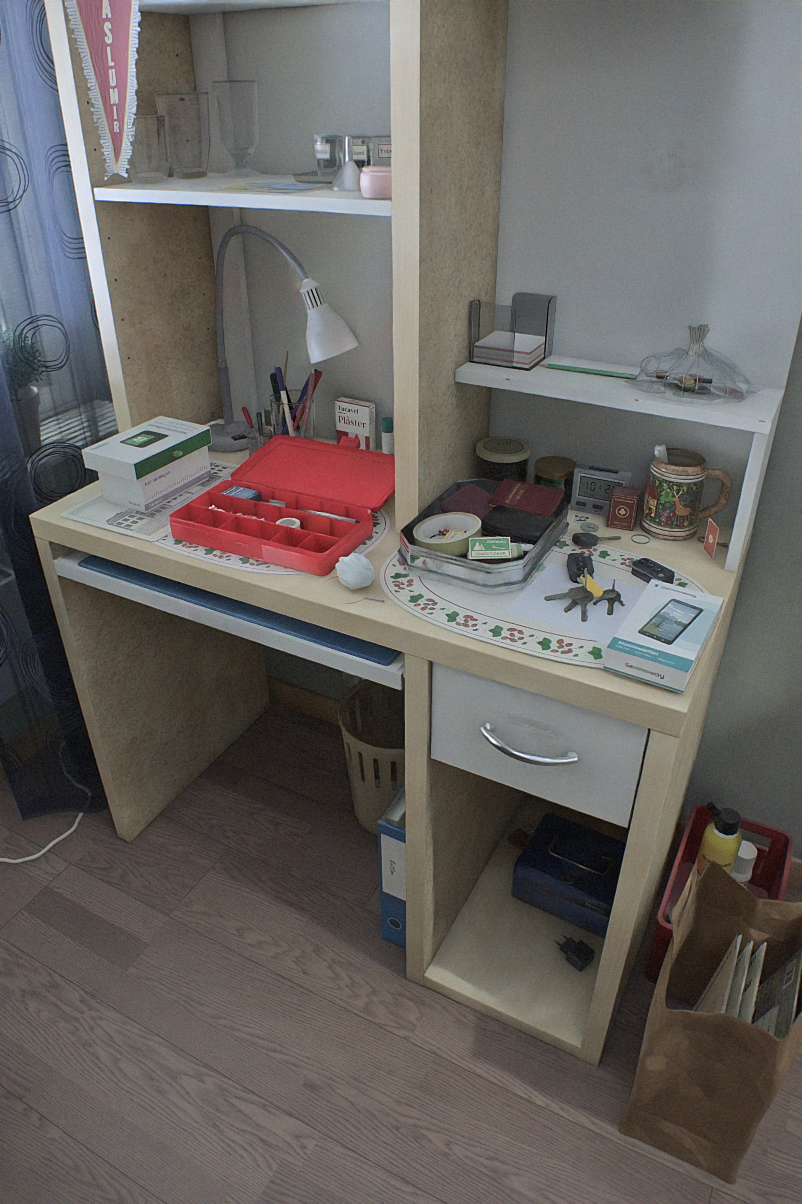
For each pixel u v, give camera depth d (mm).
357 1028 1363
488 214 1177
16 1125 1217
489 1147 1200
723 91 1001
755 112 996
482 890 1562
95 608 1450
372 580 1137
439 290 1099
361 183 1031
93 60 1064
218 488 1319
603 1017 1229
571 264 1195
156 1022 1368
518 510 1226
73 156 1201
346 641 1137
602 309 1206
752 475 1077
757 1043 995
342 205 1043
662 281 1147
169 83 1291
